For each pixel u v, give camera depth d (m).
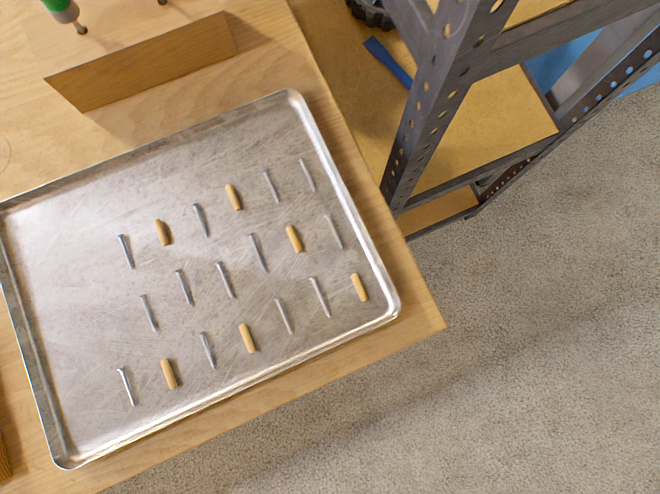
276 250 0.477
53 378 0.452
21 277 0.473
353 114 0.876
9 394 0.452
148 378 0.451
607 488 1.256
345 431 1.289
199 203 0.488
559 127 0.869
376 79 0.891
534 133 0.865
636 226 1.407
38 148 0.505
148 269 0.474
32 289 0.470
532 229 1.407
